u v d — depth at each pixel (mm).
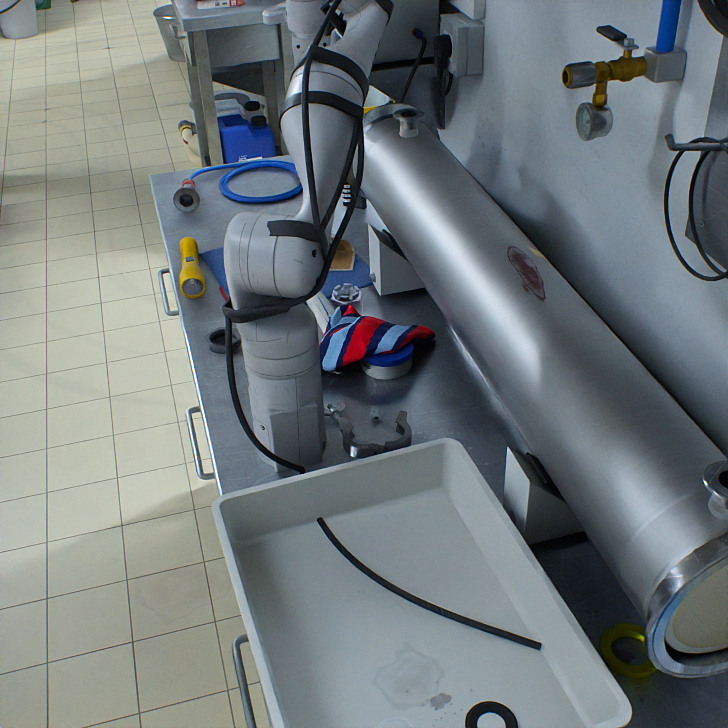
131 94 4750
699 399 1108
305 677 913
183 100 4652
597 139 1228
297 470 1133
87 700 1874
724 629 834
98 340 2930
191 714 1839
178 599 2076
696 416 1121
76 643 1988
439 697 890
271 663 928
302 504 1061
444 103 1779
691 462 844
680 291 1103
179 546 2205
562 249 1398
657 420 894
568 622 870
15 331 2989
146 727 1820
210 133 3079
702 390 1098
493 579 1005
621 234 1215
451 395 1275
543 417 975
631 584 831
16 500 2353
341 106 1063
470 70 1558
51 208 3709
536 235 1482
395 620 965
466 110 1679
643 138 1118
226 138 3127
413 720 871
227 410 1266
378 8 1161
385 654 932
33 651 1976
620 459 873
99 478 2409
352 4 1172
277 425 1117
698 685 895
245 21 2874
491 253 1173
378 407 1259
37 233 3538
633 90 1119
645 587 808
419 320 1429
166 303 1693
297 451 1150
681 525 797
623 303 1245
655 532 810
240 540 1058
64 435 2555
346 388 1296
